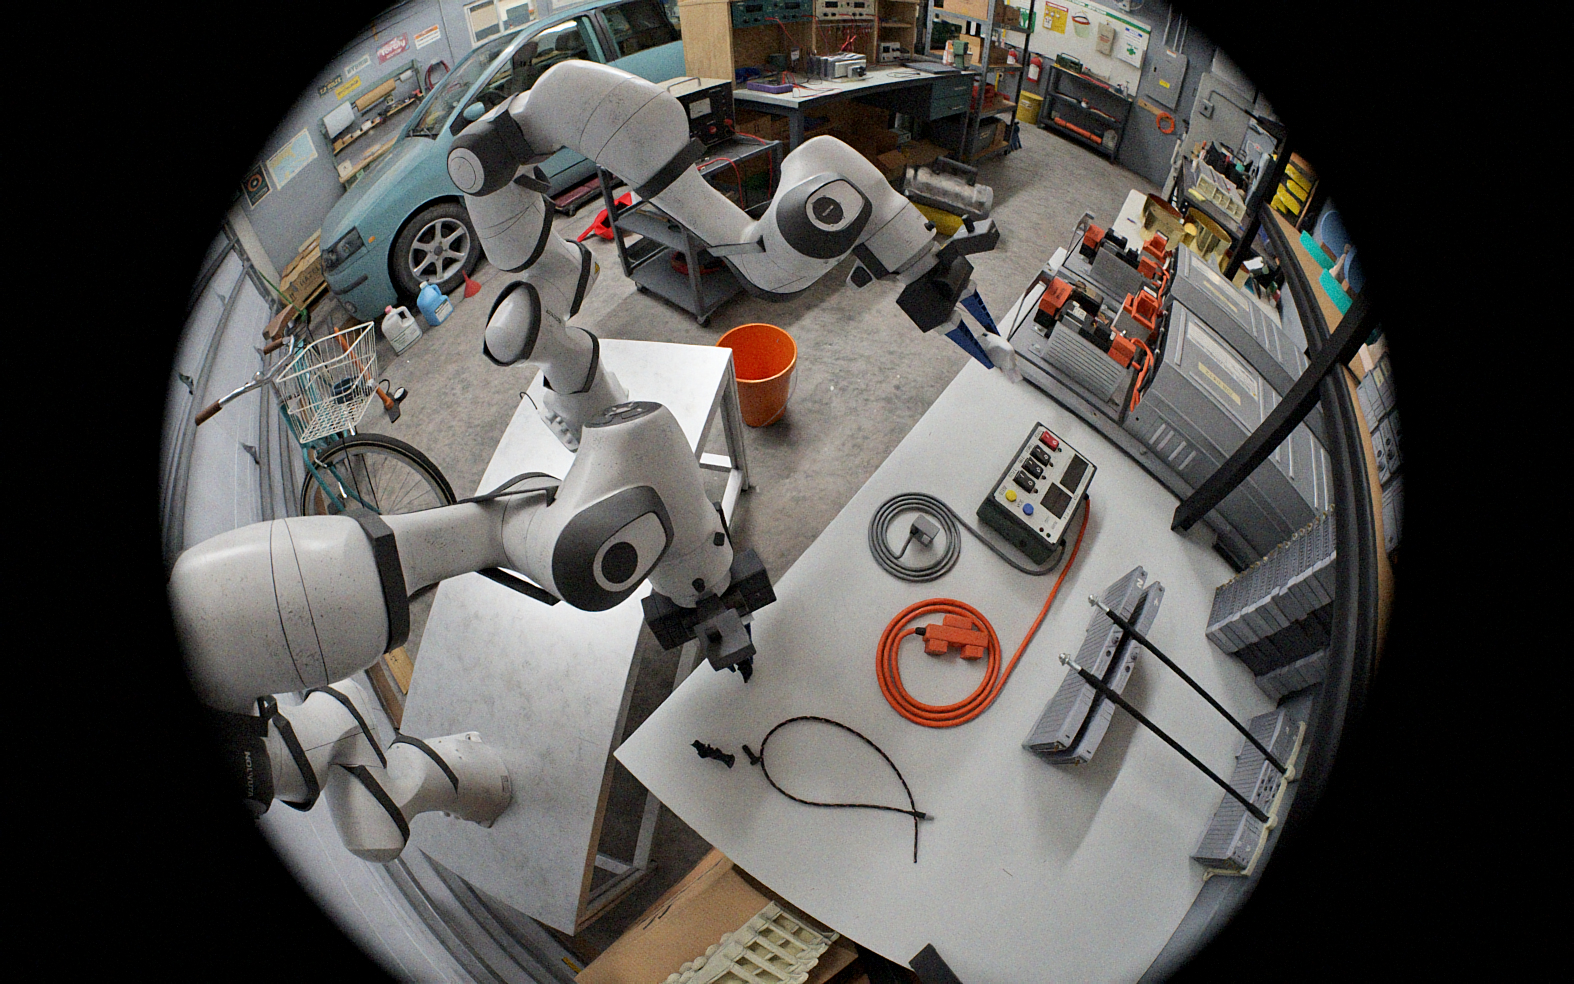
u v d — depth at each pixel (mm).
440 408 1836
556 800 636
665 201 478
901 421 1716
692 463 422
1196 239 1014
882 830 491
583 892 567
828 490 1589
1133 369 804
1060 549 663
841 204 431
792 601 643
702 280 1961
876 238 486
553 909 526
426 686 717
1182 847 393
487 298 2213
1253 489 548
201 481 668
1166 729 506
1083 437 762
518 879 549
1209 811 412
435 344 2067
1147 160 3244
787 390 1611
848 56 1518
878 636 616
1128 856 414
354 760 331
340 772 306
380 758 377
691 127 1374
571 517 339
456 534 351
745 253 502
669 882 1006
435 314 2076
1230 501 606
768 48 1571
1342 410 235
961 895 432
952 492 715
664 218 1725
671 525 403
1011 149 3194
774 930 446
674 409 1009
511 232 538
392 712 1185
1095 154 3540
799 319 1979
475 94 1555
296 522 182
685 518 423
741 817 505
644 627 814
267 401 1402
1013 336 834
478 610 799
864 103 2198
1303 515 476
